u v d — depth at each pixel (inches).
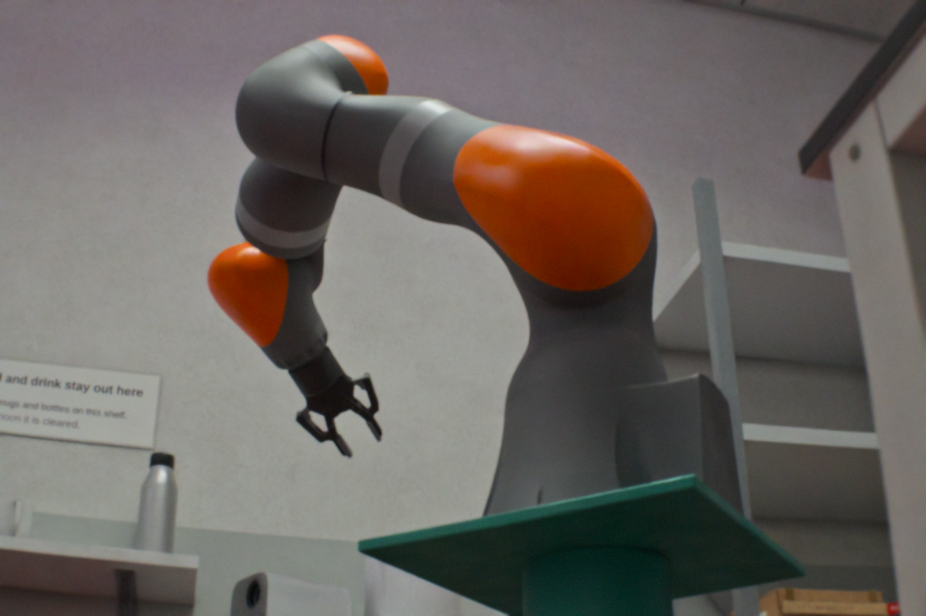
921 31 24.95
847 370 109.43
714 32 125.38
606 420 44.83
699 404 44.43
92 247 97.24
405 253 103.97
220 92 107.15
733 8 127.30
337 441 74.79
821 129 29.14
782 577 48.00
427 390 98.58
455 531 42.04
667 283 108.98
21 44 104.63
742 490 82.17
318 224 64.88
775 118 121.73
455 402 98.68
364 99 56.03
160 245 98.82
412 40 115.01
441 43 115.67
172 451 91.11
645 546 43.59
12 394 89.79
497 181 49.64
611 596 42.56
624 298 51.20
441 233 105.74
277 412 94.65
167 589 82.19
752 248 92.11
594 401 45.34
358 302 100.76
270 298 69.89
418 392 98.31
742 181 116.68
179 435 91.83
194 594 83.21
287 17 112.86
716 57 123.70
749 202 115.68
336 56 58.72
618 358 46.57
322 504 92.09
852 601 84.55
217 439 92.44
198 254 99.28
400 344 99.91
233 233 100.95
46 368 91.44
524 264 50.15
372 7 115.81
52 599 83.65
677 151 116.41
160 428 91.71
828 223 116.98
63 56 105.07
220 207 101.78
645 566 43.55
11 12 105.99
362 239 103.61
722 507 40.09
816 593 83.95
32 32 105.50
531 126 113.52
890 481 24.74
